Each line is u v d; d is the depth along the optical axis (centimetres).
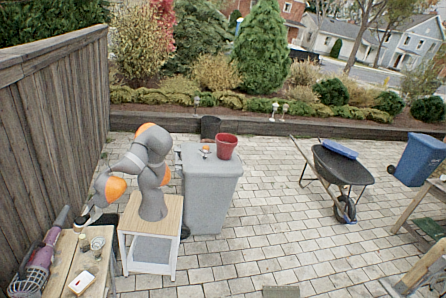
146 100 480.5
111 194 118.0
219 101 548.5
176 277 210.3
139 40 438.9
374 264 256.6
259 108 546.6
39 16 319.0
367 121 657.3
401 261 265.3
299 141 518.6
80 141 246.2
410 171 416.3
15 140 125.0
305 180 388.4
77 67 225.5
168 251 205.9
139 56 495.1
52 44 162.3
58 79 180.9
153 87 591.6
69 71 204.5
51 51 162.3
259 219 294.5
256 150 451.0
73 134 222.0
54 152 177.5
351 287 226.9
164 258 199.7
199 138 454.2
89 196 277.1
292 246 264.3
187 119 450.6
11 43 266.1
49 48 156.1
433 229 284.5
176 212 193.8
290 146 489.7
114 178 121.4
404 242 294.0
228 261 235.0
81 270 138.7
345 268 246.3
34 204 146.1
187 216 236.7
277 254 251.6
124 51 443.5
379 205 358.1
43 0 340.6
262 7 585.8
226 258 237.8
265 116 538.0
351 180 321.5
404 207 363.9
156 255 200.0
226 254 242.1
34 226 145.9
